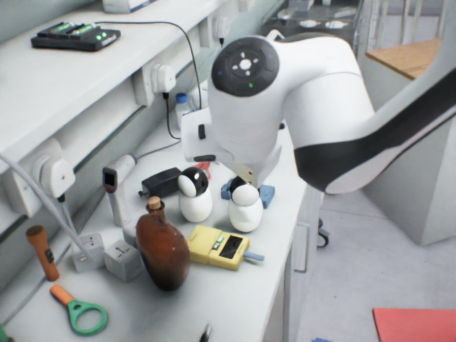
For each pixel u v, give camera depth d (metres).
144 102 0.803
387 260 2.057
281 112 0.503
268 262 0.885
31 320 0.802
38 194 0.473
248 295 0.818
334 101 0.450
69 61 0.694
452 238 2.148
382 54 2.145
